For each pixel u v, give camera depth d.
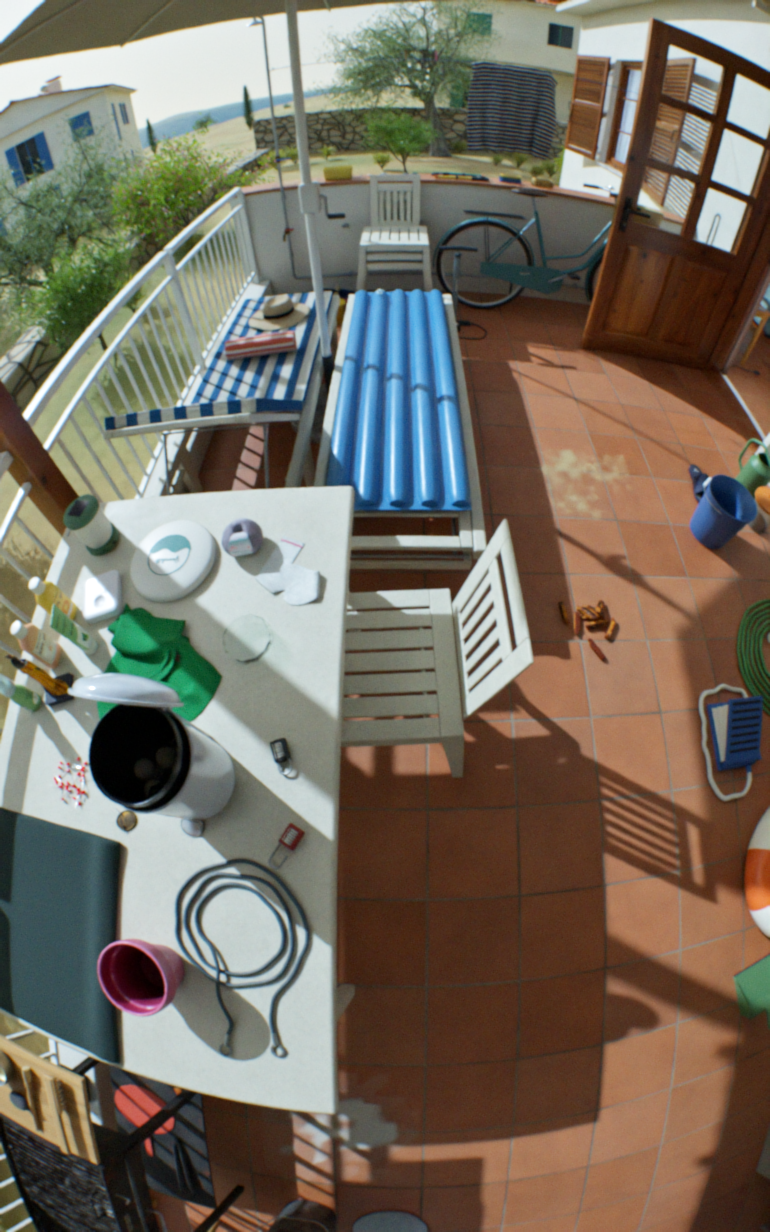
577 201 2.325
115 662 0.916
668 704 1.608
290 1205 0.660
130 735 0.680
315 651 0.949
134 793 0.653
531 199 2.366
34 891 0.674
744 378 2.733
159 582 0.997
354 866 1.372
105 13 0.409
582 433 2.295
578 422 2.338
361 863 1.376
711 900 1.244
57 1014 0.545
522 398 2.422
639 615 1.788
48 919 0.650
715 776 1.464
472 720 1.602
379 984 1.182
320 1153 0.834
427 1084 0.998
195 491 2.043
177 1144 0.674
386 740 1.147
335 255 2.817
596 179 3.582
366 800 1.475
